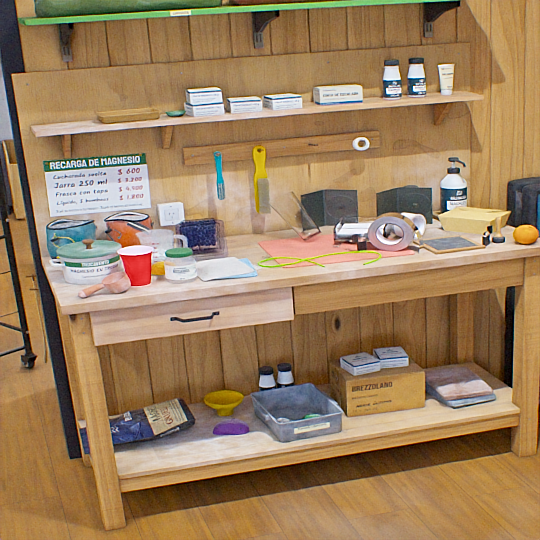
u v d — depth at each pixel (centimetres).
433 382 335.0
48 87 297.3
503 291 368.3
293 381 339.3
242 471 305.1
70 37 295.2
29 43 292.7
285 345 351.6
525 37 335.1
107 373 337.0
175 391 346.4
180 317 279.0
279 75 315.2
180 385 346.1
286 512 304.3
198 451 306.0
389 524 294.9
